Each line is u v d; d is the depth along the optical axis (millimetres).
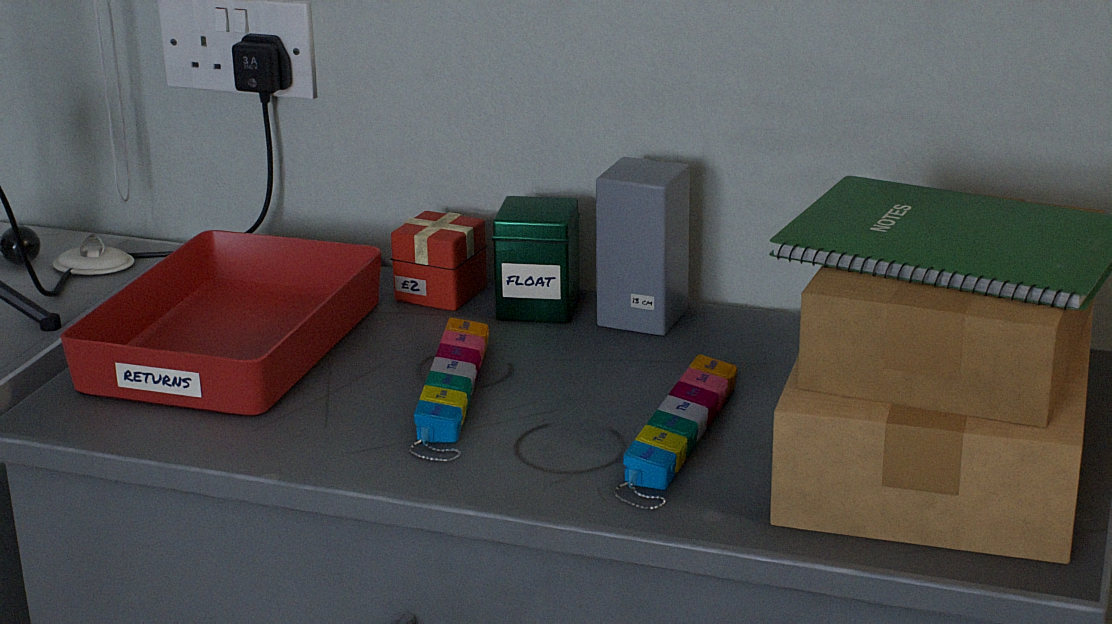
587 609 1227
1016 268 1152
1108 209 1408
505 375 1405
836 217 1241
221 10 1579
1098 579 1121
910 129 1434
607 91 1504
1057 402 1158
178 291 1529
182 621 1351
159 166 1678
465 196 1586
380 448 1297
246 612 1327
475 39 1525
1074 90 1381
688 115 1490
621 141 1518
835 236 1208
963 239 1200
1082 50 1367
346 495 1240
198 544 1316
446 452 1290
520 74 1524
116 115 1671
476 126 1556
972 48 1393
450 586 1257
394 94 1570
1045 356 1106
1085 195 1409
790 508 1178
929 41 1402
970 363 1127
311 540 1281
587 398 1366
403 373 1412
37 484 1344
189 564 1326
